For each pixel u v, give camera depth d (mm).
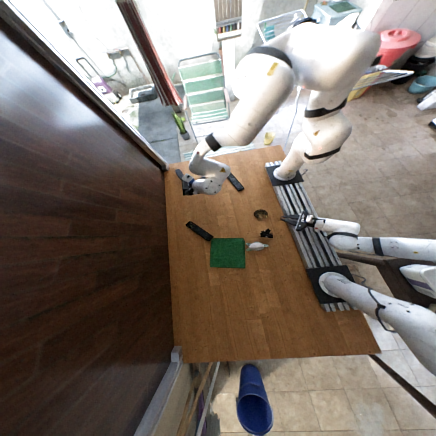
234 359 546
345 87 266
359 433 983
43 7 1770
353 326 535
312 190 1658
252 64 232
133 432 345
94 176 409
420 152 1653
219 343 569
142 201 611
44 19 1859
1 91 261
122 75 2566
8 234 229
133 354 395
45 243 270
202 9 1945
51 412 228
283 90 231
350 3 1609
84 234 344
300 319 563
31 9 1773
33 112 302
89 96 451
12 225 235
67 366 259
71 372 263
